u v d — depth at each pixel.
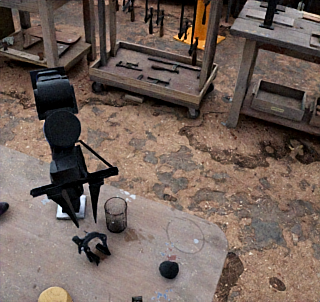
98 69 2.734
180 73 2.863
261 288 1.760
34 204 1.135
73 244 1.038
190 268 1.002
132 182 2.238
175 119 2.718
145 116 2.726
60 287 0.939
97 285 0.950
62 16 4.010
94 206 0.683
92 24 3.031
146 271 0.989
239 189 2.239
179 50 3.525
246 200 2.176
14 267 0.972
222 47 3.626
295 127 2.429
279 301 1.711
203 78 2.598
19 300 0.904
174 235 1.080
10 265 0.975
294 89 2.618
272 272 1.828
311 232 2.021
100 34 2.699
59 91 0.652
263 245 1.947
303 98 2.570
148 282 0.965
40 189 0.676
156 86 2.613
